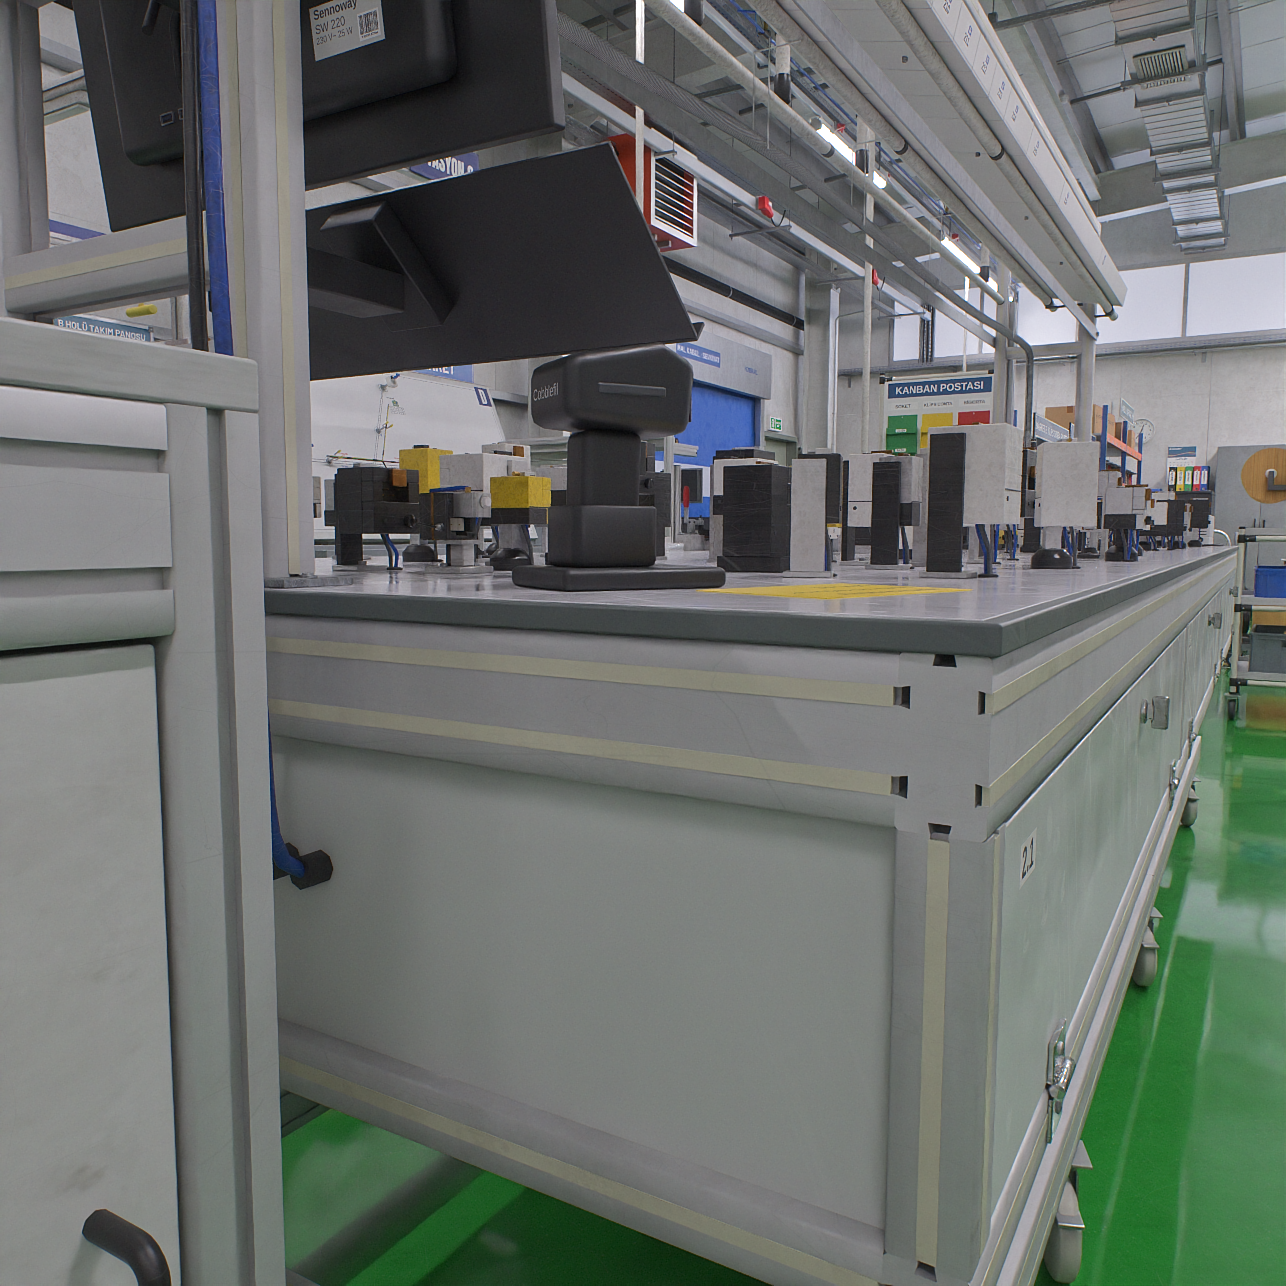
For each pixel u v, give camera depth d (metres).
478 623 0.574
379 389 3.476
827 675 0.476
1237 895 2.734
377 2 0.736
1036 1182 1.146
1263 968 2.273
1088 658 0.678
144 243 0.732
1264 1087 1.783
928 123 2.098
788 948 0.514
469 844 0.615
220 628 0.388
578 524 0.664
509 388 8.789
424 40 0.724
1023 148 2.149
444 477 1.136
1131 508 1.410
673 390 0.678
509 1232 1.407
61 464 0.334
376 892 0.658
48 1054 0.341
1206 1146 1.610
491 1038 0.619
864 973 0.495
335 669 0.640
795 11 1.681
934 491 0.865
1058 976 0.645
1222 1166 1.559
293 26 0.686
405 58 0.734
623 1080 0.572
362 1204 1.465
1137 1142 1.620
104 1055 0.358
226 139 0.680
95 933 0.353
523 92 0.724
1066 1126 1.256
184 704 0.371
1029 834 0.536
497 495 1.003
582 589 0.647
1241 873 2.912
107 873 0.355
